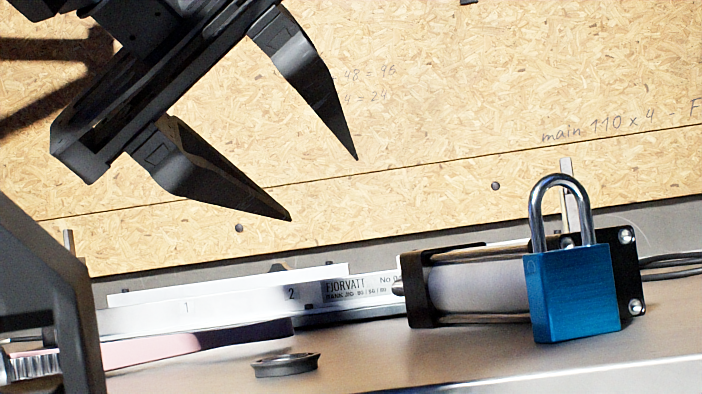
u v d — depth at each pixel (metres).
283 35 0.550
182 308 0.883
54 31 1.374
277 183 1.330
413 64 1.306
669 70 1.262
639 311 0.618
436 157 1.301
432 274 0.721
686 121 1.259
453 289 0.698
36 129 1.377
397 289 0.792
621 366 0.443
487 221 1.292
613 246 0.613
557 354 0.496
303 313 0.862
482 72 1.294
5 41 1.384
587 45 1.276
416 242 1.320
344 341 0.715
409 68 1.307
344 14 1.319
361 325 0.834
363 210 1.314
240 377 0.582
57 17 1.373
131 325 0.889
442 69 1.301
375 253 1.328
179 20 0.544
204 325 0.872
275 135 1.331
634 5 1.268
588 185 1.275
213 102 1.343
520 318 0.641
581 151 1.276
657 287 0.808
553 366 0.458
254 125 1.335
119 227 1.359
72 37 1.370
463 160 1.296
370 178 1.313
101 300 1.379
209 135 1.343
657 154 1.263
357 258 1.331
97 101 0.556
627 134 1.270
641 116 1.266
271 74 1.332
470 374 0.468
